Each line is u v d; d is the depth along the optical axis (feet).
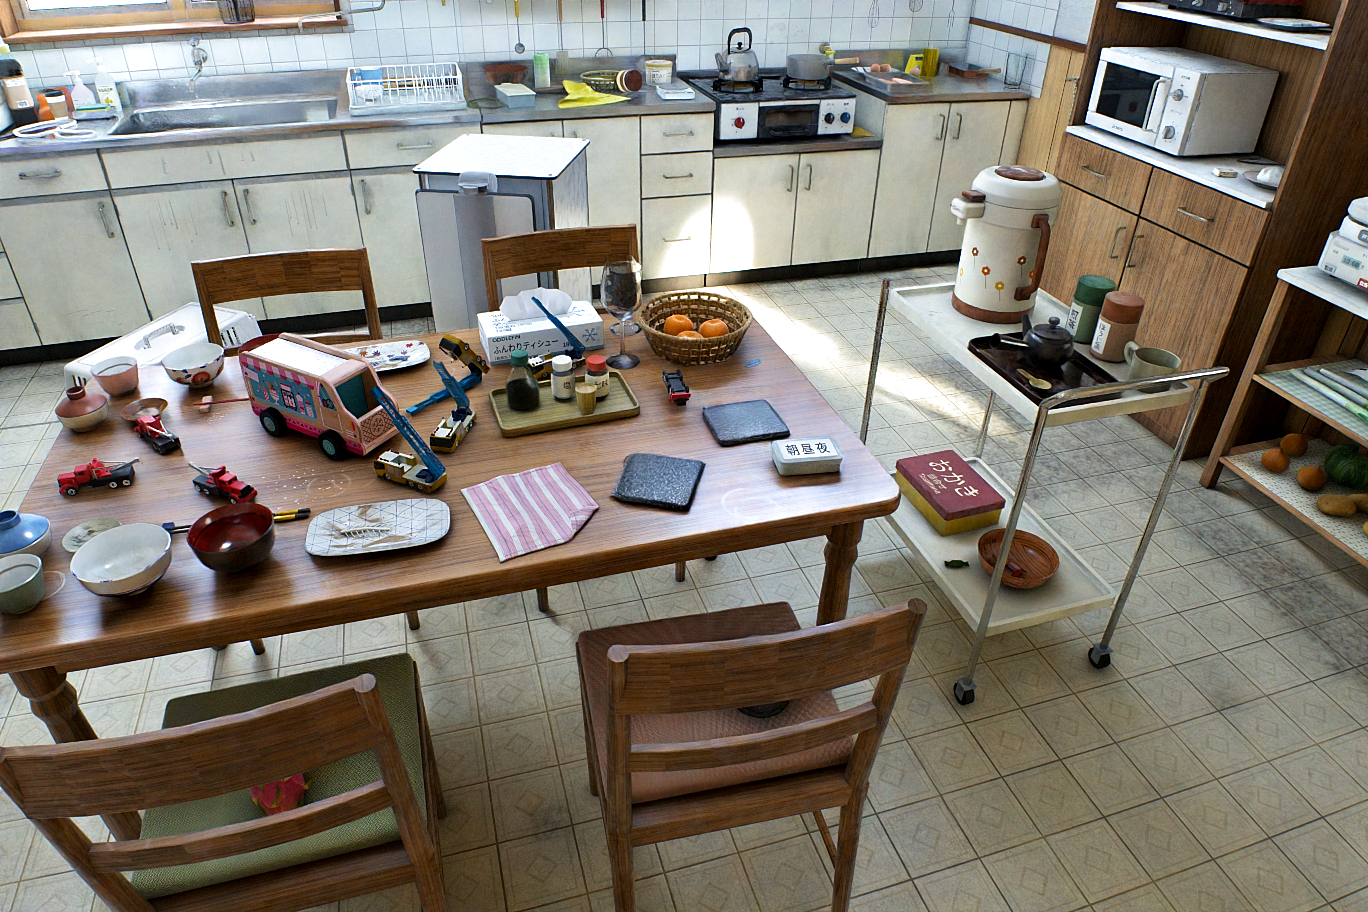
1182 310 9.068
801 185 12.603
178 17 11.218
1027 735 6.352
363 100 11.342
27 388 10.380
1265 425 9.587
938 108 12.584
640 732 4.518
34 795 2.911
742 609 5.305
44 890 5.169
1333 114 7.526
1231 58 9.526
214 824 4.000
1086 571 6.827
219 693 4.663
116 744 2.865
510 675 6.764
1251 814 5.786
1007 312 6.423
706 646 3.314
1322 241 8.326
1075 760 6.166
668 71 12.370
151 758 2.915
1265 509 8.743
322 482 4.753
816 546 8.151
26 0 10.666
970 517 7.185
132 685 6.567
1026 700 6.630
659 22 12.612
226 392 5.562
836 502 4.686
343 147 10.581
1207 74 8.627
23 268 10.150
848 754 4.445
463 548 4.310
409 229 11.305
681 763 3.775
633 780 4.271
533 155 8.741
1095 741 6.307
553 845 5.564
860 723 3.950
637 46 12.702
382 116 10.624
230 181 10.355
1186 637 7.207
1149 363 5.512
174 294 10.844
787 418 5.408
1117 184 9.672
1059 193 6.048
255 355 4.947
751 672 3.394
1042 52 12.477
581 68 12.605
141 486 4.687
